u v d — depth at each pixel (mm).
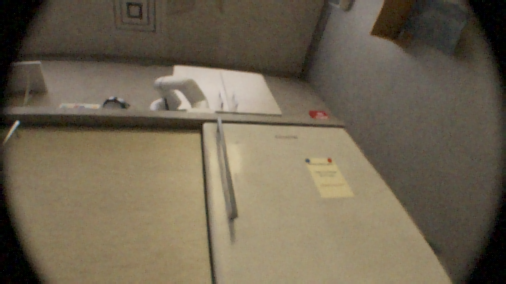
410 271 458
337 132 843
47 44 2041
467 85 1095
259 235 462
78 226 423
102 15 2037
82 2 1901
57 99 1570
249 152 652
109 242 417
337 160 712
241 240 446
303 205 546
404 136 1517
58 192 465
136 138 652
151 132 686
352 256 466
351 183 643
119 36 2209
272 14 2424
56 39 2042
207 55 2579
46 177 483
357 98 1975
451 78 1186
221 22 2368
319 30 2545
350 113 2062
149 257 416
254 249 437
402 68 1522
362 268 447
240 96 1556
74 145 578
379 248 493
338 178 647
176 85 933
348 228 520
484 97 1003
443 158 1243
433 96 1305
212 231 454
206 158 604
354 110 2012
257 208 512
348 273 434
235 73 1833
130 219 465
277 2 2344
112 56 2287
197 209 522
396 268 459
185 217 500
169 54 2472
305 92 2572
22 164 487
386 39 1490
